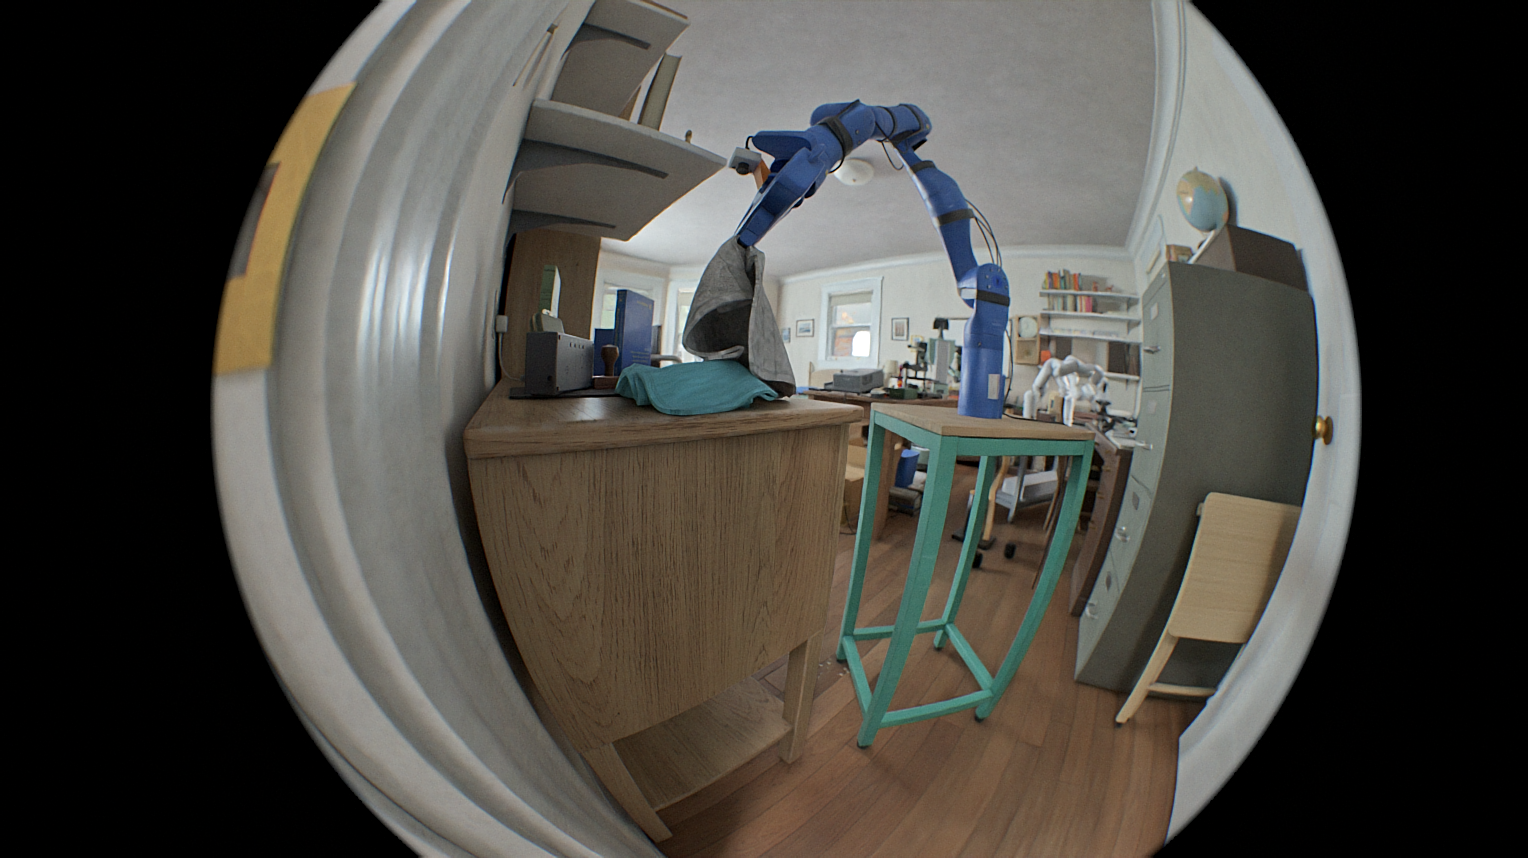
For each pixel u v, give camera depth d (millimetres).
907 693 748
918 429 556
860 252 4363
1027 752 426
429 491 89
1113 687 495
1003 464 1634
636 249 4436
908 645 518
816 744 588
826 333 5437
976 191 2304
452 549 101
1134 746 245
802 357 5847
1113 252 2358
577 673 212
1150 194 1227
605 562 236
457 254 166
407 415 71
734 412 308
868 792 429
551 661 195
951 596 906
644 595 263
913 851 242
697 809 368
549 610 199
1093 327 2711
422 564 61
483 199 210
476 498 162
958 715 628
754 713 535
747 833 321
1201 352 419
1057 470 1658
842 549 1694
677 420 262
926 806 360
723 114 1711
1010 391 3497
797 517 402
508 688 111
